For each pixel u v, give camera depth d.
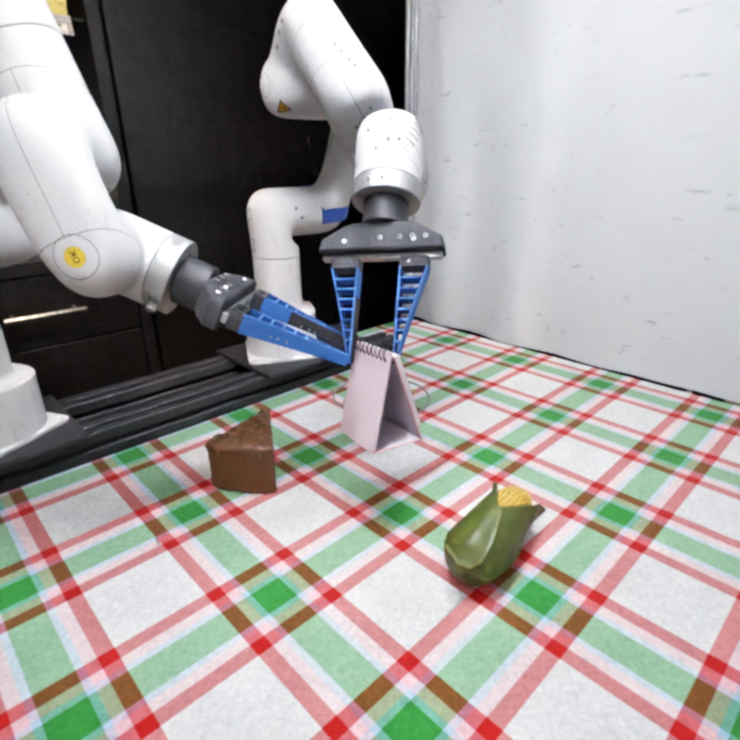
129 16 1.178
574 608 0.465
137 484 0.649
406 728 0.369
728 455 0.700
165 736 0.365
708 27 0.748
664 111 0.814
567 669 0.410
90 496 0.627
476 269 1.151
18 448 0.642
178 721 0.375
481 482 0.647
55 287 1.223
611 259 0.927
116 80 1.193
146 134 1.267
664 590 0.484
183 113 1.312
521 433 0.761
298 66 0.655
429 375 0.966
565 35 0.887
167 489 0.639
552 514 0.588
